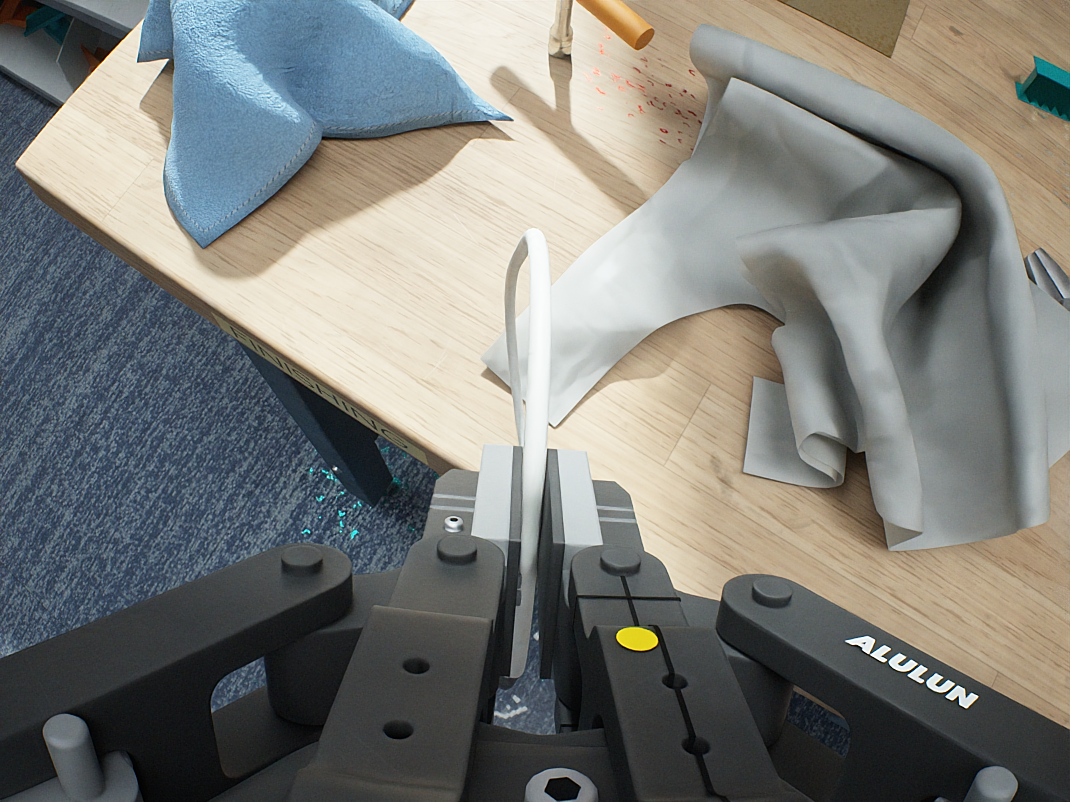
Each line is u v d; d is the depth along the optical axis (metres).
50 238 1.292
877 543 0.339
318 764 0.060
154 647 0.078
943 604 0.332
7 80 1.404
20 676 0.069
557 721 0.108
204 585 0.091
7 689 0.066
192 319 1.258
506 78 0.400
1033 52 0.438
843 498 0.344
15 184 1.324
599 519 0.129
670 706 0.071
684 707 0.071
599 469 0.343
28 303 1.253
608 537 0.123
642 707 0.071
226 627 0.084
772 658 0.093
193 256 0.363
